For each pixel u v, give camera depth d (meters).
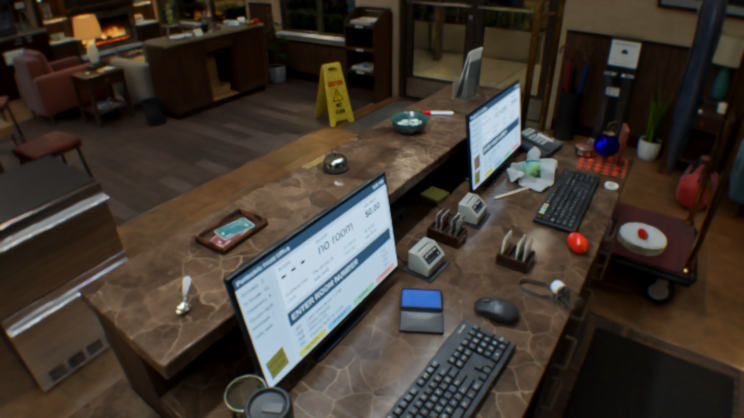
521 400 0.908
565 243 1.375
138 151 4.268
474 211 1.452
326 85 4.580
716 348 2.056
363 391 0.940
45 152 2.708
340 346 1.046
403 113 1.701
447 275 1.258
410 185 1.355
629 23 3.701
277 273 0.858
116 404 1.014
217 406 0.909
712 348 2.058
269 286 0.846
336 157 1.366
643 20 3.624
